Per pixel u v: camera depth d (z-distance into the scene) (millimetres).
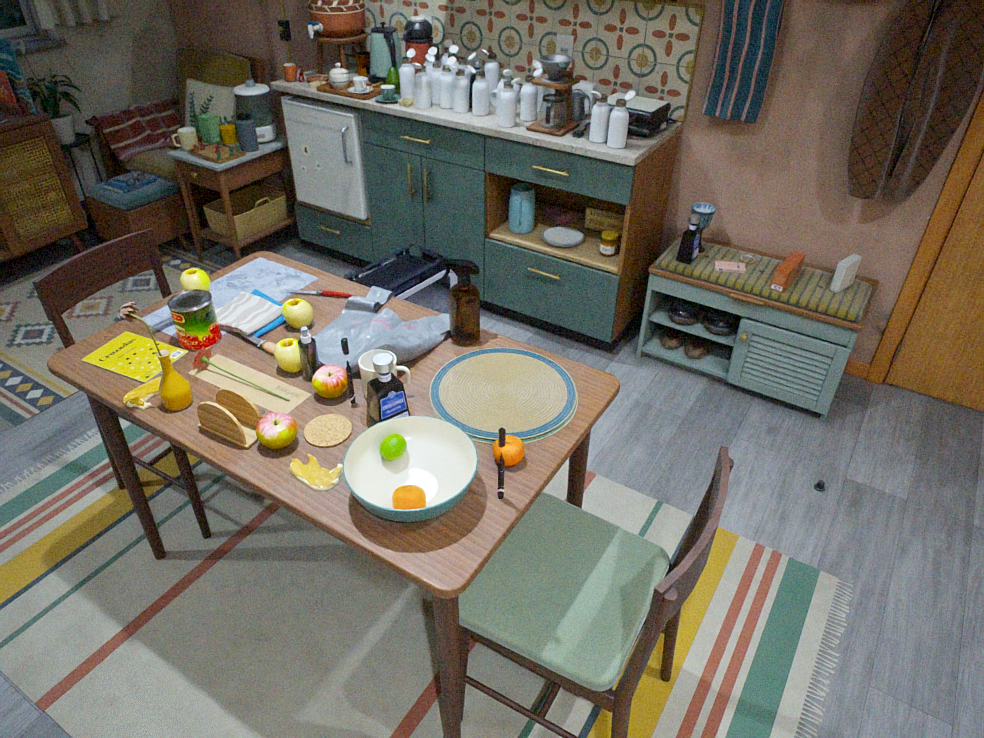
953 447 2515
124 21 3828
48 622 1936
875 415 2658
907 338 2677
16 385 2793
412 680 1801
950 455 2482
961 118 2153
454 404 1523
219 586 2031
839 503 2298
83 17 3525
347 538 1240
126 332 1753
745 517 2249
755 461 2456
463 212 2965
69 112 3571
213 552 2129
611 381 1603
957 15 2044
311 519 1280
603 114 2466
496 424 1470
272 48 3727
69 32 3612
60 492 2328
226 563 2097
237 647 1875
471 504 1301
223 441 1439
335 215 3774
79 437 2552
